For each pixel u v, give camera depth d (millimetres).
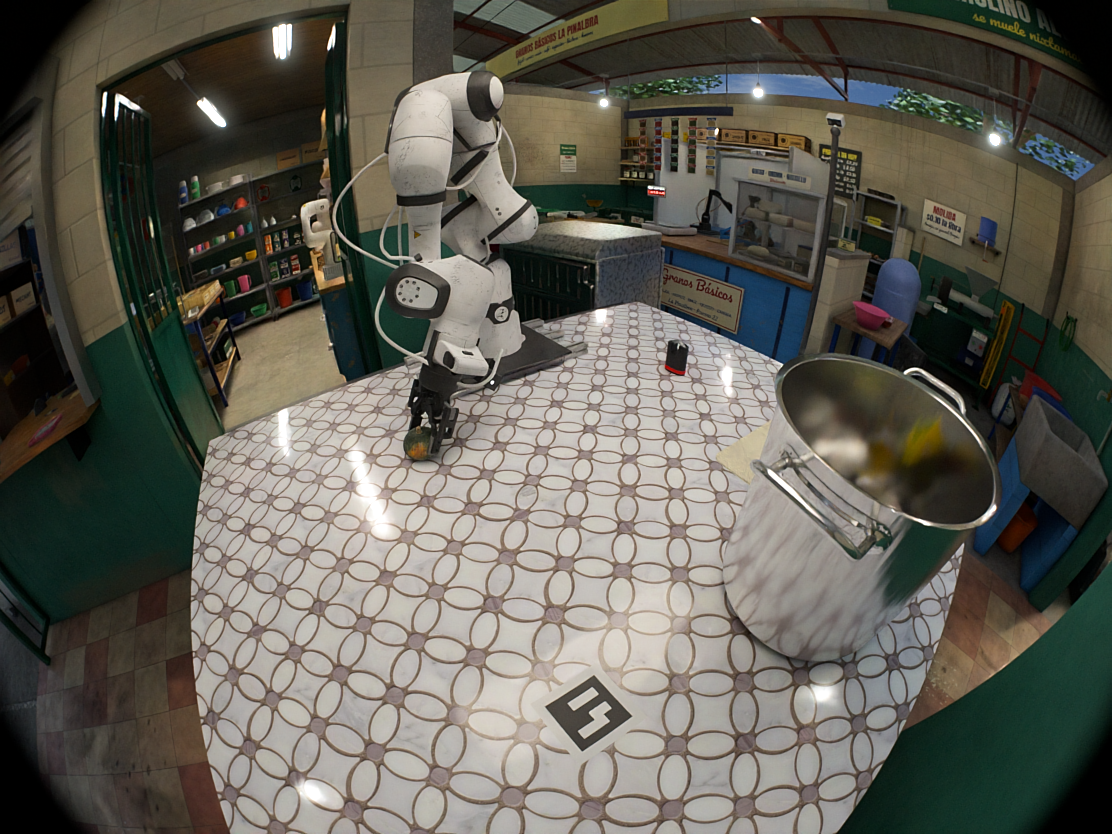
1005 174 1452
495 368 735
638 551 559
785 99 3211
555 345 1054
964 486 292
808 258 1920
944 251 2511
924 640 350
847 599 290
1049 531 835
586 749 327
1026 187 1289
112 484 874
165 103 1223
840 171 3159
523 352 1021
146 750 468
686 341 1173
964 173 1892
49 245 356
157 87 935
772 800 242
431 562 541
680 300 2570
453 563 542
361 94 928
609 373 1000
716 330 2428
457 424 826
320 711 331
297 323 3961
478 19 3486
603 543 574
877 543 243
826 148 3150
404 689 377
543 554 559
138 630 880
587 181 5594
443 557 550
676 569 529
